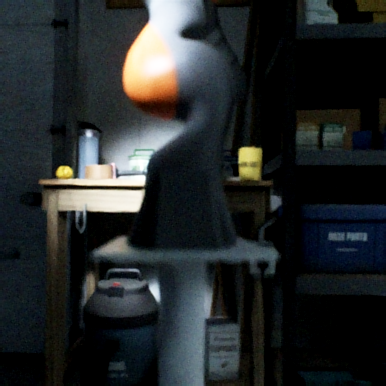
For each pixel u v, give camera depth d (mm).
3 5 1779
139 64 713
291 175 1212
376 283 1190
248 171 1213
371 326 1697
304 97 1683
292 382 1194
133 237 719
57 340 1239
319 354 1612
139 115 1784
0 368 1657
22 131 1756
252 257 618
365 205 1285
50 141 1748
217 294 1739
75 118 1733
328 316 1709
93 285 1653
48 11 1766
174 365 723
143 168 1435
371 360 1554
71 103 1709
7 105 1764
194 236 644
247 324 1483
